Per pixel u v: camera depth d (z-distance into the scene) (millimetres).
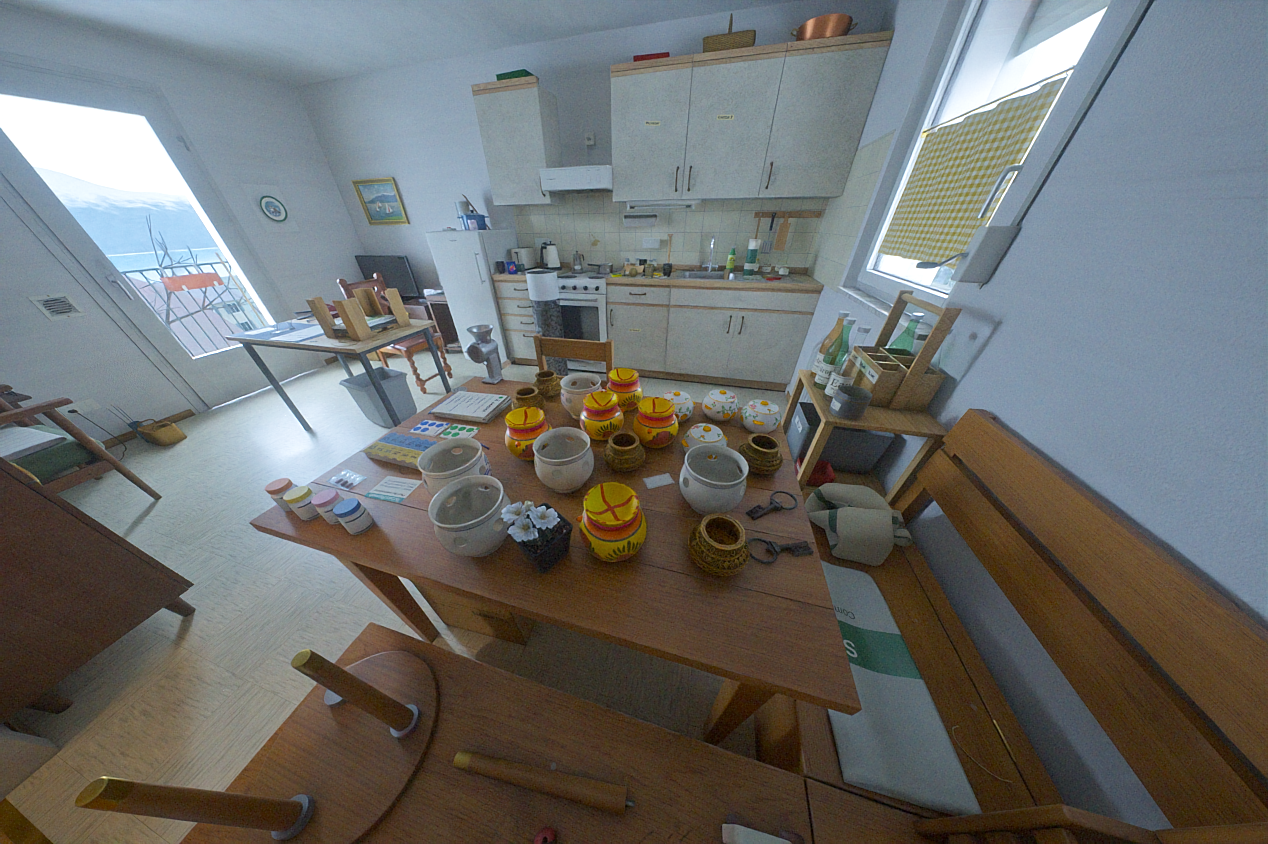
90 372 2050
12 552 835
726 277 2468
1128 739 449
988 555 703
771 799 521
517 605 514
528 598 524
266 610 1228
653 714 959
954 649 704
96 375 2074
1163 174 534
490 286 2800
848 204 1932
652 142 2151
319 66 2476
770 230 2473
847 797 521
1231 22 471
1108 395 573
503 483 755
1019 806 507
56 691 1006
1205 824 372
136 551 1047
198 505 1700
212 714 961
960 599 811
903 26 1540
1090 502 541
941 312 862
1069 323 653
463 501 628
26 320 1814
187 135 2271
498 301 2901
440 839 489
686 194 2268
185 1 1691
